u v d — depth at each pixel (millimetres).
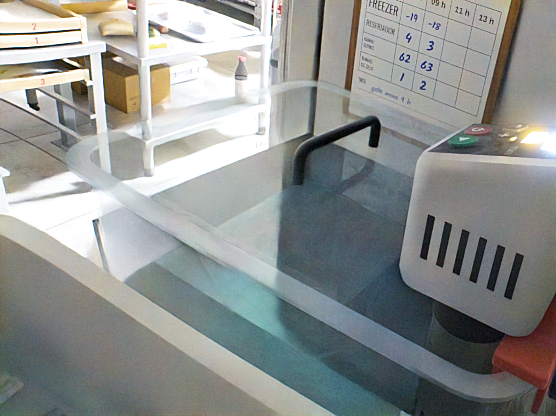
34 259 357
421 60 693
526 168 285
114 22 2076
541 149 301
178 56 2074
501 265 312
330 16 740
